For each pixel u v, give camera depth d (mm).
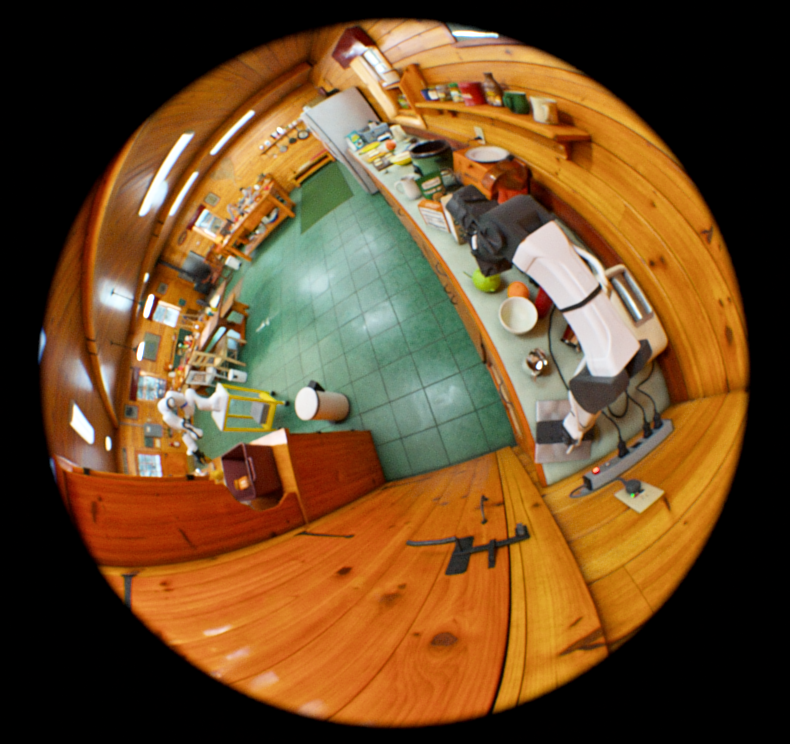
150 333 3699
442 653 84
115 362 1879
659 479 144
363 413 1844
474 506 565
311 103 903
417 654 90
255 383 2736
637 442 283
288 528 735
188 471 3783
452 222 634
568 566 145
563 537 218
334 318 2221
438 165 798
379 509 877
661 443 216
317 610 199
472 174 664
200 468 3724
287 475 929
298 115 2187
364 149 1397
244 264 4294
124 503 171
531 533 286
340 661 78
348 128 1378
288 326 2590
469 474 1002
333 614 190
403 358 1777
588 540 179
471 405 1474
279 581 296
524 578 176
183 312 5129
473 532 402
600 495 270
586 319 162
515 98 165
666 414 279
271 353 2661
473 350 1539
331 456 1239
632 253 306
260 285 3361
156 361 3828
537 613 95
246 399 1785
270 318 2870
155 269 3709
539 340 577
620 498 204
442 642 105
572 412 328
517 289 566
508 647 66
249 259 4019
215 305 2498
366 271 2164
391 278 1997
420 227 861
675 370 253
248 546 518
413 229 1212
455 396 1537
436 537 445
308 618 172
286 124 2323
